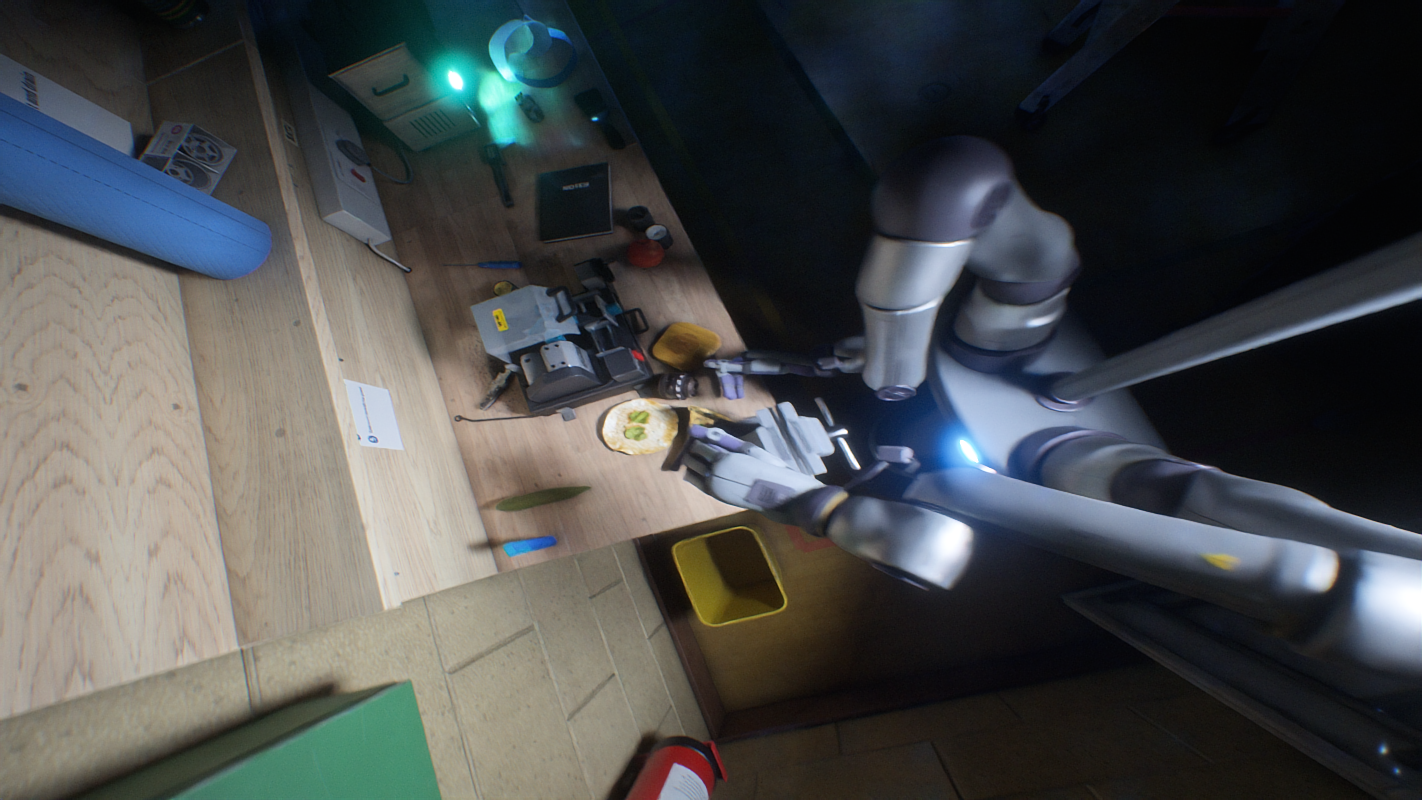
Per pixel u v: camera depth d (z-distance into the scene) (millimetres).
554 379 711
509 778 664
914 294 393
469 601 750
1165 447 702
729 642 1532
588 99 956
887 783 990
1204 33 1614
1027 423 741
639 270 874
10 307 403
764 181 1826
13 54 497
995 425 750
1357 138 1464
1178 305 1470
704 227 1837
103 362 444
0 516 345
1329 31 1539
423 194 1009
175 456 462
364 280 851
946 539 337
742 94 1920
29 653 329
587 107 952
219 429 490
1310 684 846
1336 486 1310
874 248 386
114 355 455
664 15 2074
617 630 1140
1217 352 458
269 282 516
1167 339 500
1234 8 1216
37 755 324
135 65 625
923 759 1038
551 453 838
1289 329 390
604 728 915
